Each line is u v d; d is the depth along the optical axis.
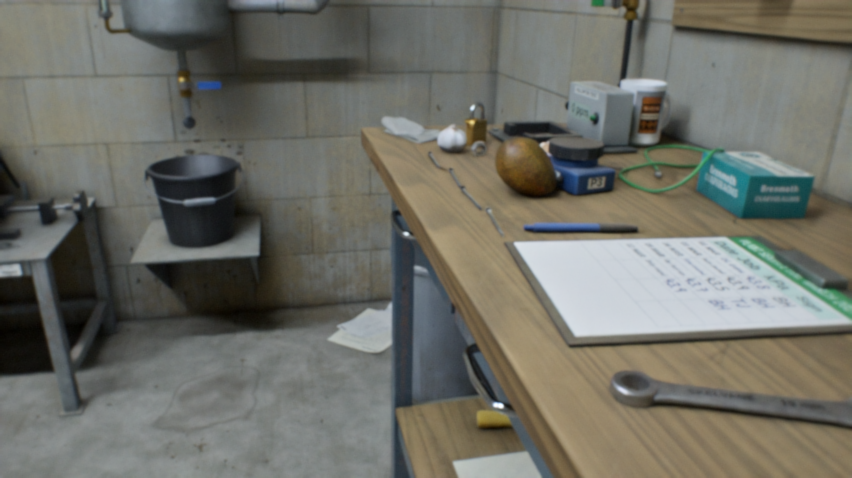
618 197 0.907
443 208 0.845
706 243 0.728
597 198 0.900
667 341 0.525
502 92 2.279
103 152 2.135
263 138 2.234
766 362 0.500
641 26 1.384
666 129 1.320
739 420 0.430
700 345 0.524
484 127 1.211
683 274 0.645
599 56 1.576
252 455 1.697
